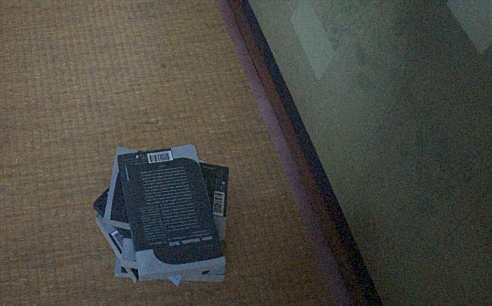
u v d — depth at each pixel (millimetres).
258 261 872
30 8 1246
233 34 1185
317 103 937
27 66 1139
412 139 695
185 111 1063
